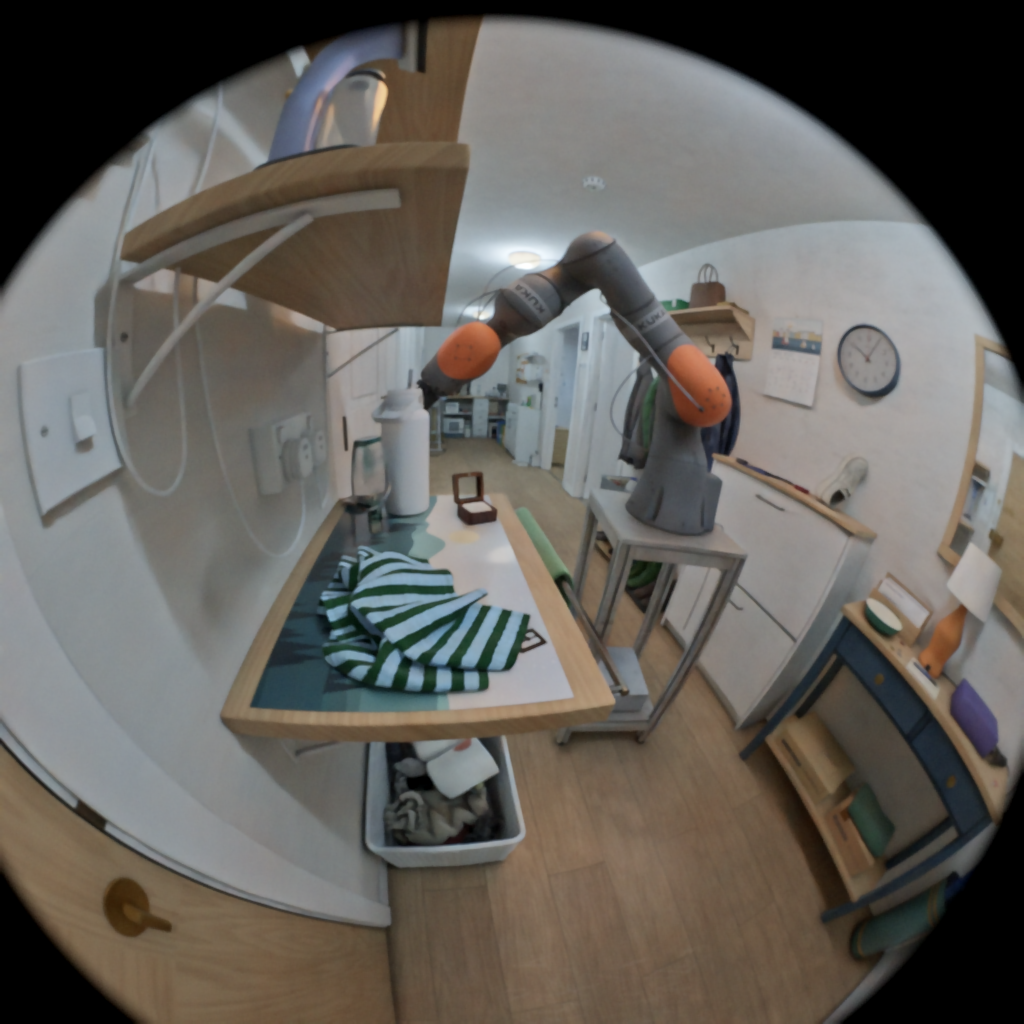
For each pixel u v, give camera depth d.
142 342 0.120
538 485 4.012
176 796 0.149
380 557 0.412
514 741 1.232
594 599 2.067
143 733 0.146
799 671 1.068
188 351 0.178
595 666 0.349
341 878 0.449
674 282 1.504
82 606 0.107
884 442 0.599
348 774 0.658
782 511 0.996
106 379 0.095
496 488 3.804
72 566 0.099
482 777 0.836
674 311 1.399
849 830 0.483
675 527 0.800
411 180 0.088
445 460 4.868
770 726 0.966
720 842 0.800
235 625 0.308
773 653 1.054
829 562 0.795
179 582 0.215
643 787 1.044
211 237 0.082
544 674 0.336
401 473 0.610
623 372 2.954
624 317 0.599
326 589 0.433
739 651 1.250
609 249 0.465
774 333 0.958
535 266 2.194
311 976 0.202
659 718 1.114
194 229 0.069
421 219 0.135
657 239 1.251
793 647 0.954
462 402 6.677
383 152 0.067
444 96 0.131
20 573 0.053
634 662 1.270
